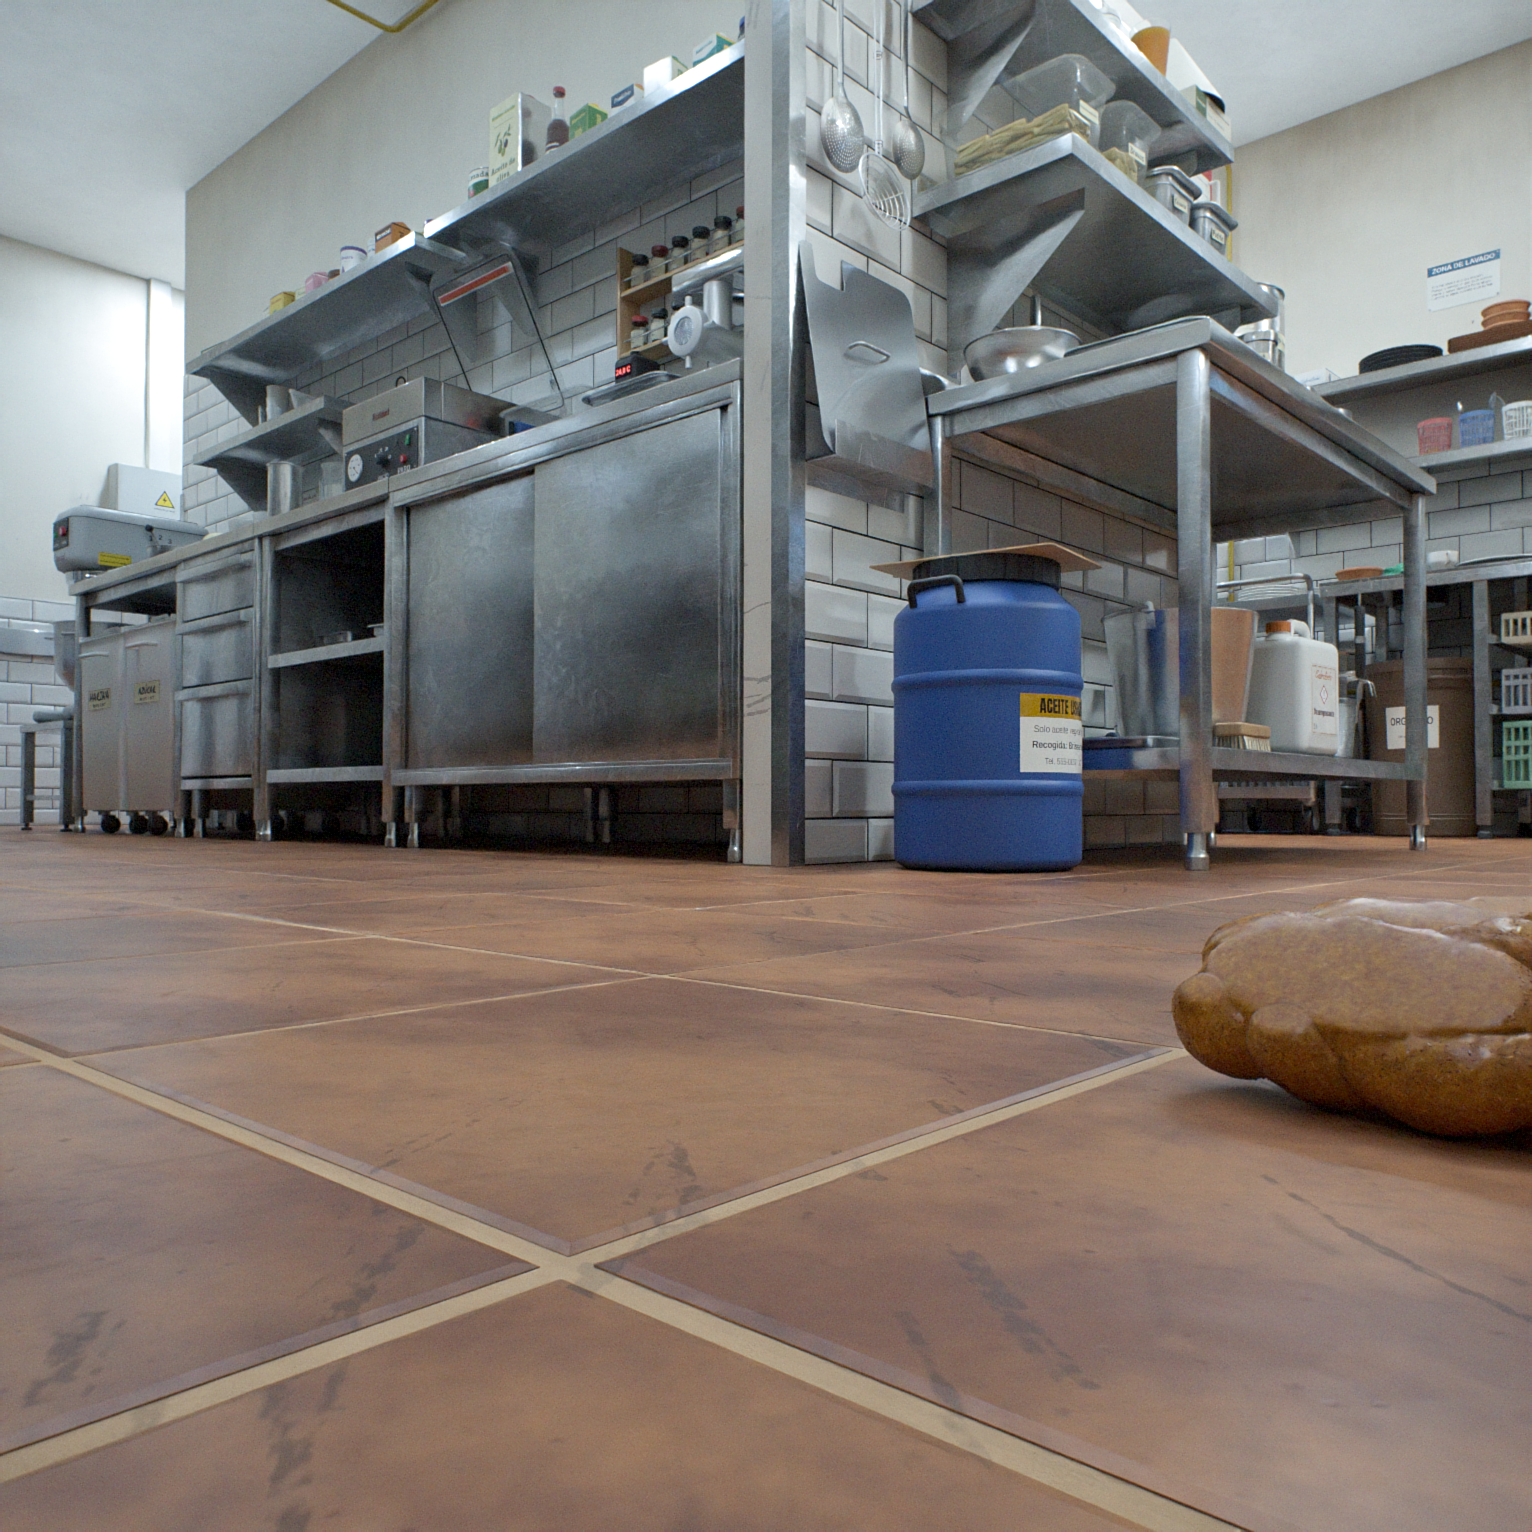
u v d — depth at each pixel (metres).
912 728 1.929
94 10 4.308
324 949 0.879
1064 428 2.389
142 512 6.325
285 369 4.813
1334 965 0.415
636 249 3.435
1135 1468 0.192
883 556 2.257
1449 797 4.083
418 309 4.192
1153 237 2.503
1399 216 4.731
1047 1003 0.639
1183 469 1.972
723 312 2.613
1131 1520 0.180
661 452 2.305
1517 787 3.910
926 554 2.310
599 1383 0.220
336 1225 0.302
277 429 4.322
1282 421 2.269
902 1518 0.178
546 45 3.749
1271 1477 0.190
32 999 0.654
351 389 4.504
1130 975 0.746
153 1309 0.252
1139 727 2.289
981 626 1.863
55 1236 0.295
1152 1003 0.640
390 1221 0.304
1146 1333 0.240
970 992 0.676
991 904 1.280
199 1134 0.385
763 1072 0.473
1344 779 2.971
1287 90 4.763
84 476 6.238
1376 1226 0.302
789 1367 0.228
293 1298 0.257
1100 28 2.409
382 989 0.687
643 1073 0.471
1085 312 2.843
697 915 1.144
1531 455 4.379
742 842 2.200
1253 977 0.431
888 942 0.926
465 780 2.714
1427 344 4.421
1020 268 2.313
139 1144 0.374
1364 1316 0.249
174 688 3.867
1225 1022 0.428
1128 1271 0.272
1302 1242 0.291
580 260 3.604
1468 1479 0.190
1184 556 1.968
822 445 2.133
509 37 3.882
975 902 1.306
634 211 3.444
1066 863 1.895
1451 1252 0.285
